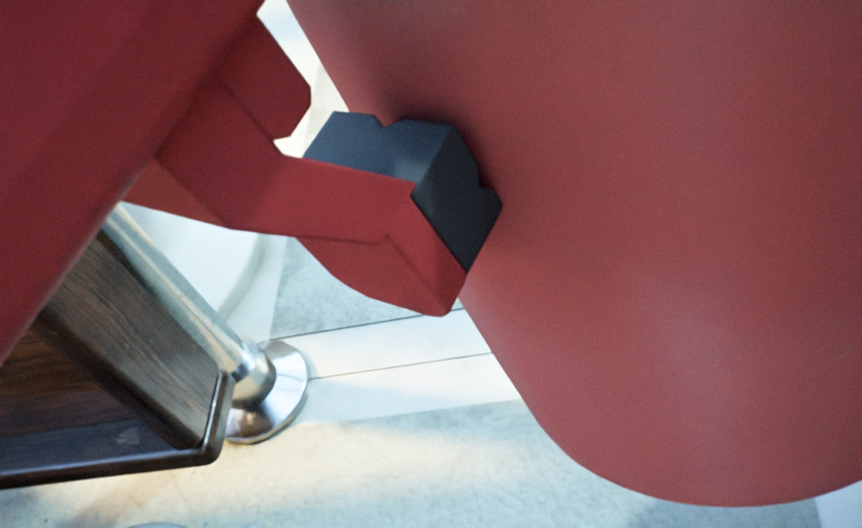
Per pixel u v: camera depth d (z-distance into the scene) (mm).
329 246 95
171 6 51
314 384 473
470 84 88
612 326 108
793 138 83
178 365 323
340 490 426
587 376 119
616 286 102
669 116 82
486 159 96
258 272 541
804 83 79
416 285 92
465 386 440
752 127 82
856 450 124
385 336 477
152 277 387
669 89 80
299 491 434
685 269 97
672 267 97
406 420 438
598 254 99
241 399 455
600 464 140
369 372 466
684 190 89
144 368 303
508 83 86
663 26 76
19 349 315
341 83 110
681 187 88
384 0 87
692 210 90
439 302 93
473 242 96
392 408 447
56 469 353
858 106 81
